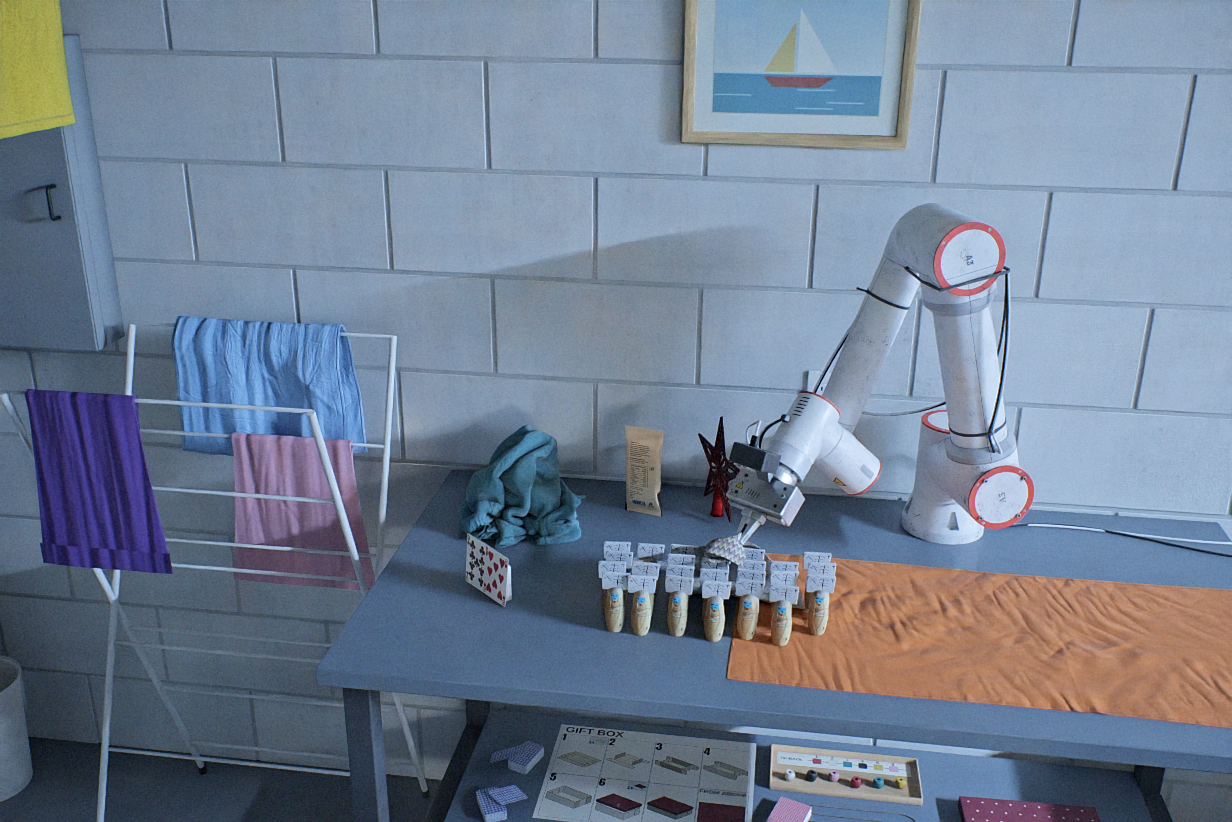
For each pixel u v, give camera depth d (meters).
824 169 2.126
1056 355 2.182
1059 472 2.261
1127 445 2.222
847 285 2.194
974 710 1.678
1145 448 2.219
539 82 2.147
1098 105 2.018
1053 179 2.072
